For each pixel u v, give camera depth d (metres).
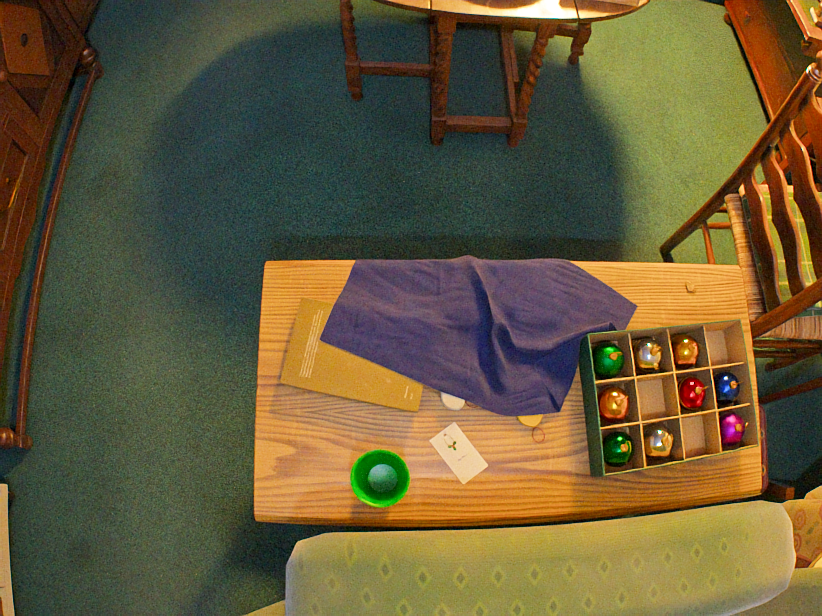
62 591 1.456
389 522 0.894
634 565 0.576
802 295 1.008
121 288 1.759
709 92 2.012
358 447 0.926
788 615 0.630
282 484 0.907
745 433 0.897
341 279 1.009
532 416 0.934
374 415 0.942
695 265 1.028
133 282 1.765
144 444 1.614
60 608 1.436
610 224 1.830
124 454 1.603
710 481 0.903
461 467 0.917
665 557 0.578
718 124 1.966
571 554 0.588
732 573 0.563
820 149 0.874
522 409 0.936
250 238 1.808
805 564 0.987
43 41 1.550
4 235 1.483
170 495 1.571
